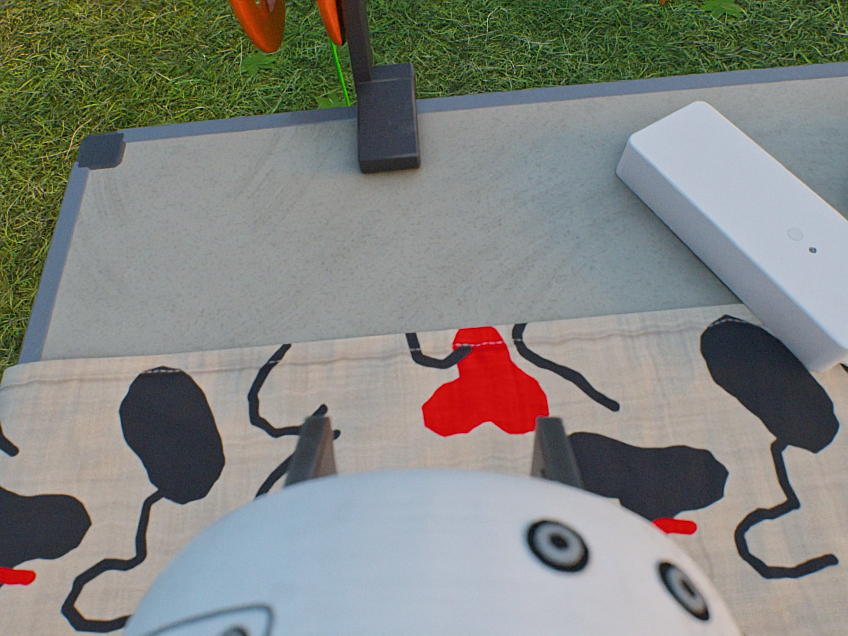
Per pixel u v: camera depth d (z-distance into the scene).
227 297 0.246
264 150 0.283
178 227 0.265
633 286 0.237
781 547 0.188
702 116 0.249
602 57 1.302
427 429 0.213
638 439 0.207
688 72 1.276
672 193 0.236
